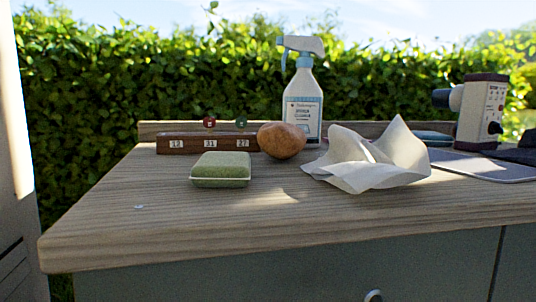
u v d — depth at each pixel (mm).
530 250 350
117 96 1334
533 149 525
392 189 336
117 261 222
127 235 220
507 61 1793
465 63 1846
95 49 1304
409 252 306
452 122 819
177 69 1491
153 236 224
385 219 273
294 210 268
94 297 237
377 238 276
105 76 1293
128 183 339
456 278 330
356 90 1564
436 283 324
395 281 310
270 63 1620
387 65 1627
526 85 1765
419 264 313
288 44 566
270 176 381
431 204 290
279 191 321
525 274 357
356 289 299
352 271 294
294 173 398
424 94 1626
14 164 495
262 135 443
